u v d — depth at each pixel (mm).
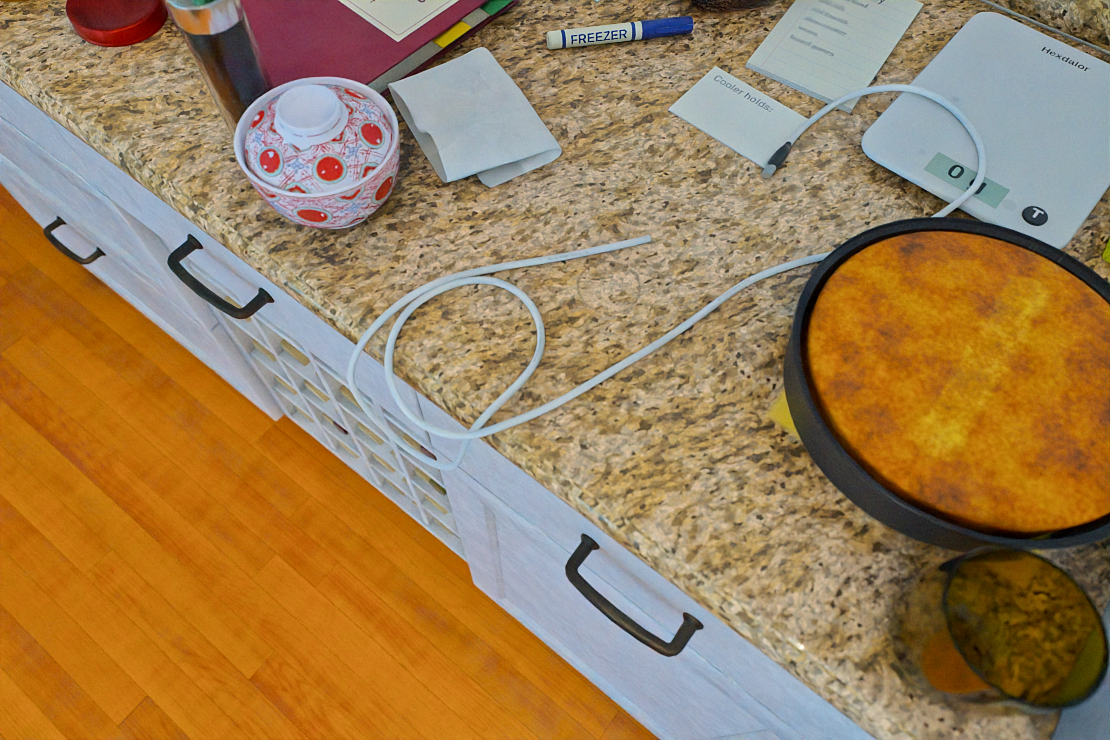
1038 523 437
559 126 640
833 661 446
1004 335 489
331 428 1240
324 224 549
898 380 473
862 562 473
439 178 611
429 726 1252
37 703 1260
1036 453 452
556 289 563
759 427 514
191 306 1039
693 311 557
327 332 652
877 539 480
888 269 514
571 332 546
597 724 1258
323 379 948
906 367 477
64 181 983
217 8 490
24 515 1403
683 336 547
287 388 1266
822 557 474
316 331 675
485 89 638
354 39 643
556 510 594
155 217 758
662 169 620
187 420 1495
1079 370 479
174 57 666
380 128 539
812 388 486
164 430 1485
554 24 698
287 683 1278
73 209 1110
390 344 534
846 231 594
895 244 526
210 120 633
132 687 1273
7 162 1160
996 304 500
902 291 504
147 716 1253
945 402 467
